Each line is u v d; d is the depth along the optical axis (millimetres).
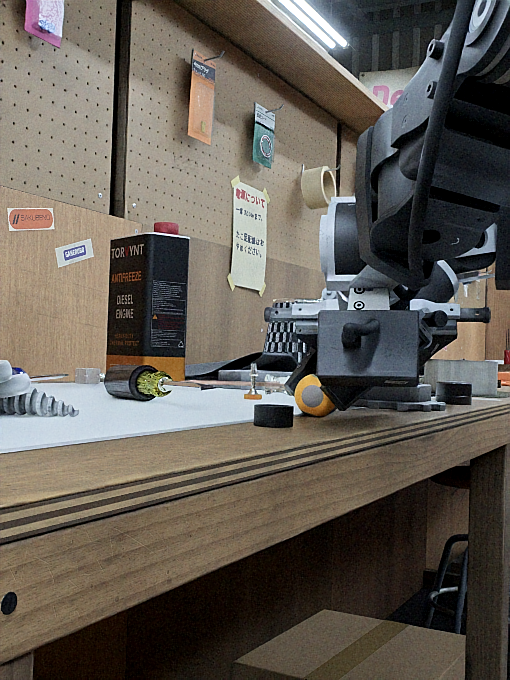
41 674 1186
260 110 1700
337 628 1492
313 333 684
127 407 667
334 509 501
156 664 1448
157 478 330
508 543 1046
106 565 302
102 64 1282
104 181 1292
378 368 535
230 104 1643
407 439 636
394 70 5853
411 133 430
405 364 533
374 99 2026
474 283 3591
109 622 1326
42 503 271
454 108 401
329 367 541
